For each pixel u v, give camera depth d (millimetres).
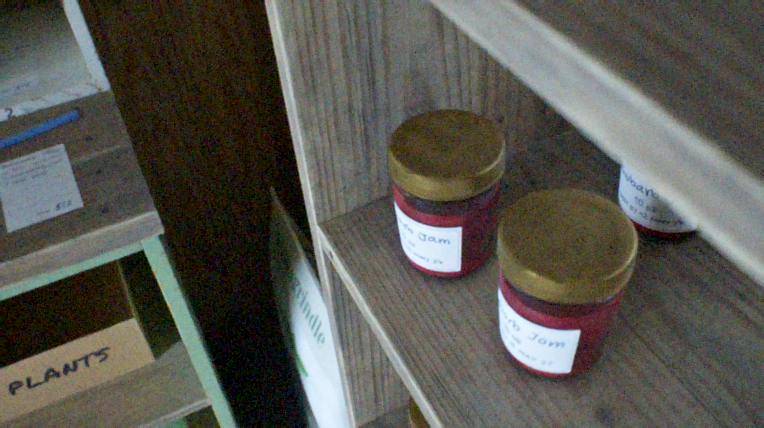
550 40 183
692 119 153
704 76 164
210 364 1079
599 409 430
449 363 461
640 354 456
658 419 423
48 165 904
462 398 442
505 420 430
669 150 156
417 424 656
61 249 807
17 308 1281
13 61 1059
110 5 1251
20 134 941
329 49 472
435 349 470
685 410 426
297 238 1257
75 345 1086
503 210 559
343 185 550
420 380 454
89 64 988
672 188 160
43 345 1217
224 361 1785
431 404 441
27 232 819
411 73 513
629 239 389
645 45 175
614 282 378
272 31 465
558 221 403
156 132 1439
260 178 1622
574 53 176
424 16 489
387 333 482
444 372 457
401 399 777
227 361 1784
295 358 1333
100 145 929
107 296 1287
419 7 482
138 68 1342
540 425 426
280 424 1648
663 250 518
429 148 458
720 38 175
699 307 479
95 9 1244
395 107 526
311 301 1164
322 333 1126
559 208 411
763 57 168
